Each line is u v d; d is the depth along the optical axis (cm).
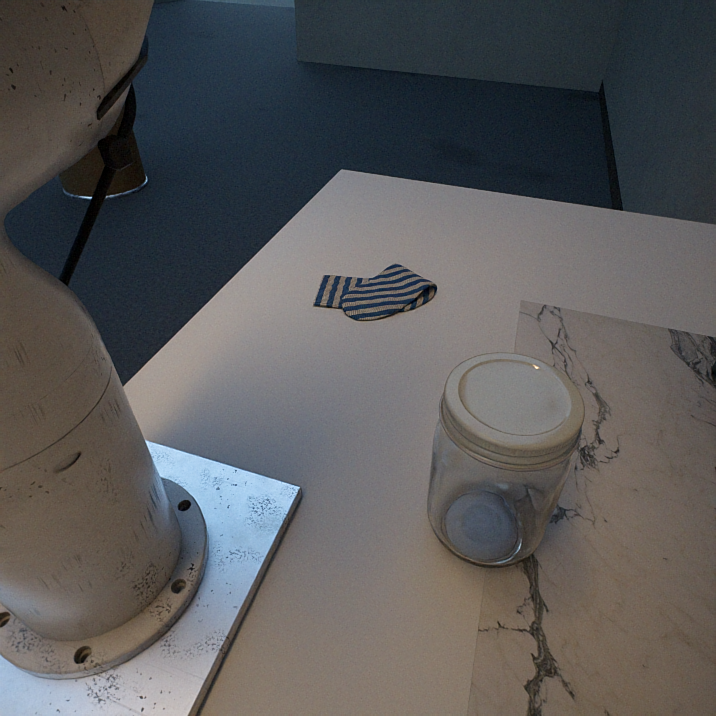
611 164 291.6
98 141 20.8
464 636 29.0
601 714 26.1
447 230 69.5
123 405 22.7
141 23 19.4
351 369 46.6
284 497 34.6
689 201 144.7
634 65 299.4
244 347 48.6
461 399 25.8
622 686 27.1
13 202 16.6
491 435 23.8
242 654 27.9
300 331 50.8
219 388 44.1
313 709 26.0
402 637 28.8
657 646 28.7
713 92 147.4
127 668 26.4
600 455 39.3
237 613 28.6
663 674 27.6
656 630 29.4
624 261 64.1
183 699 25.4
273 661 27.7
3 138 14.4
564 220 73.1
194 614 28.5
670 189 165.9
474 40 466.2
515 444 23.3
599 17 425.7
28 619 24.7
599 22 427.8
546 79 466.5
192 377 45.1
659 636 29.1
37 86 15.4
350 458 38.6
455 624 29.5
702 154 143.6
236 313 52.9
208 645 27.3
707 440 40.9
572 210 75.9
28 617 24.5
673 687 27.1
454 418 25.0
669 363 48.3
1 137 14.3
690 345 50.6
